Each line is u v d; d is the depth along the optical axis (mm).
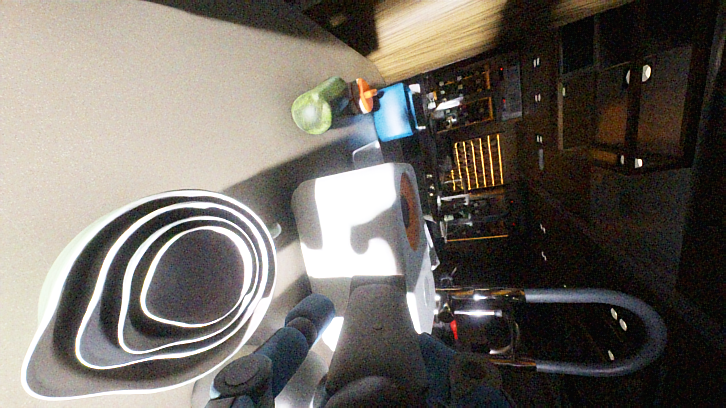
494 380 89
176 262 151
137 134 156
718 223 1294
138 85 160
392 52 705
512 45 4691
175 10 190
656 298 1829
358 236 243
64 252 90
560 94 2285
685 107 1345
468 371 93
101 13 147
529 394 4234
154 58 171
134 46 161
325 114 294
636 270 1903
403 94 587
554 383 4298
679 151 1420
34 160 116
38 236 114
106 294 107
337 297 265
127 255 105
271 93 280
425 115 1764
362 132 543
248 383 86
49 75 125
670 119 1492
